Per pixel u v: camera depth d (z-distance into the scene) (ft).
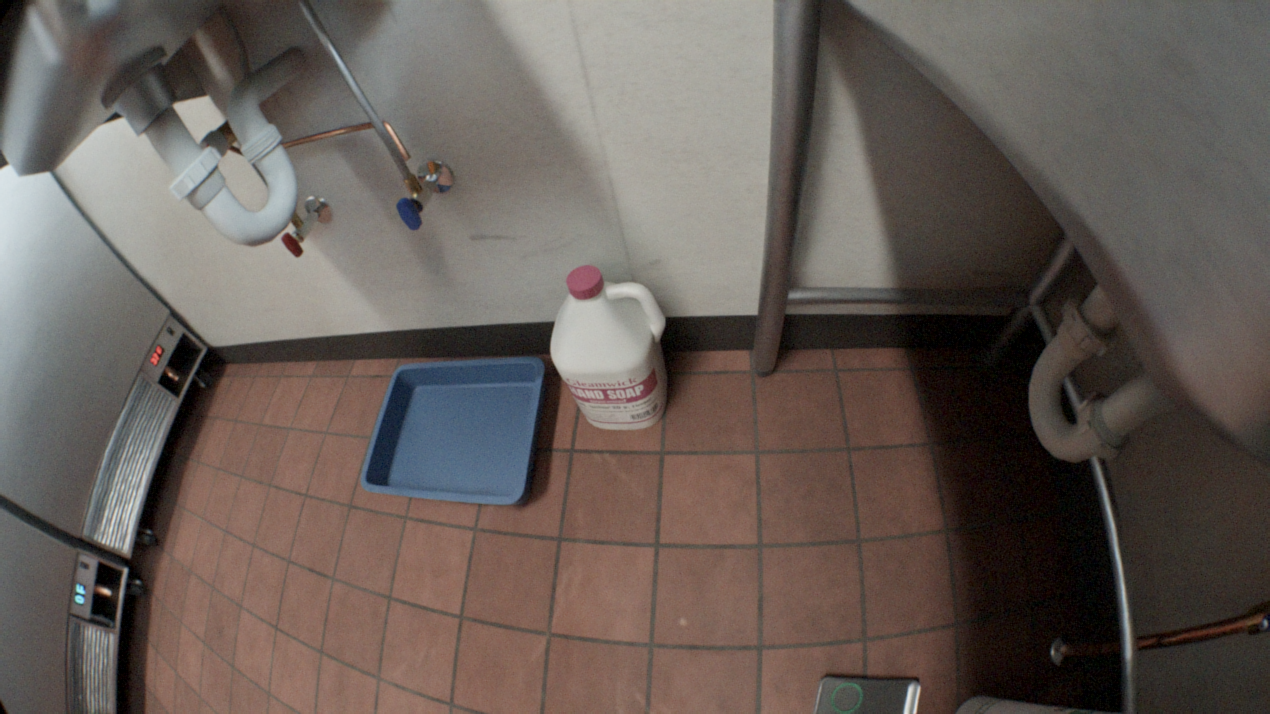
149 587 1.815
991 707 1.090
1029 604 1.488
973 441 2.043
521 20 1.065
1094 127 0.189
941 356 2.370
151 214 1.481
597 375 1.873
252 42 0.893
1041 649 1.333
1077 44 0.172
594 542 2.037
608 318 1.759
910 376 2.327
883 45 1.048
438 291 2.238
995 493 1.858
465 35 1.089
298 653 1.687
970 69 0.334
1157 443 1.068
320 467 2.423
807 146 1.239
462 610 1.874
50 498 0.870
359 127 1.284
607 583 1.916
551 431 2.412
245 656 1.622
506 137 1.453
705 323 2.366
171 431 2.830
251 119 0.882
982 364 2.219
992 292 1.756
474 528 2.126
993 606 1.540
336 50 0.961
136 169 1.167
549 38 1.127
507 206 1.744
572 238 1.901
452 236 1.890
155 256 1.811
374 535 2.131
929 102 1.184
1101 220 0.207
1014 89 0.273
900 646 1.550
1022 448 1.958
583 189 1.669
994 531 1.750
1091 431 0.820
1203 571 0.647
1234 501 0.574
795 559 1.876
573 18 1.070
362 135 1.378
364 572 2.001
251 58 0.949
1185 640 0.552
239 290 2.210
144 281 2.038
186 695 1.321
